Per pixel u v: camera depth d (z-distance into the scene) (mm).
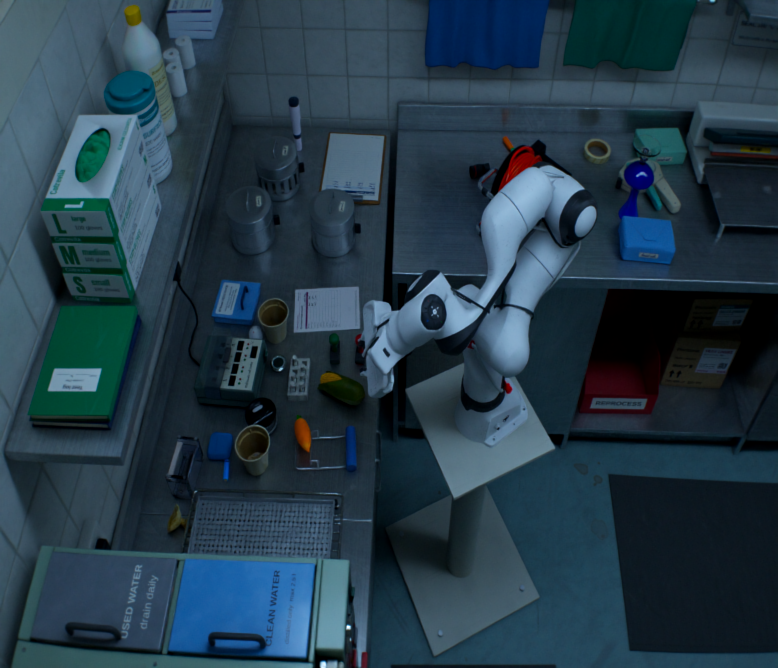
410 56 2566
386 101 2687
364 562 1803
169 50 1814
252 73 2638
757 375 2805
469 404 2028
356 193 2538
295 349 2169
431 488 2934
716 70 2547
